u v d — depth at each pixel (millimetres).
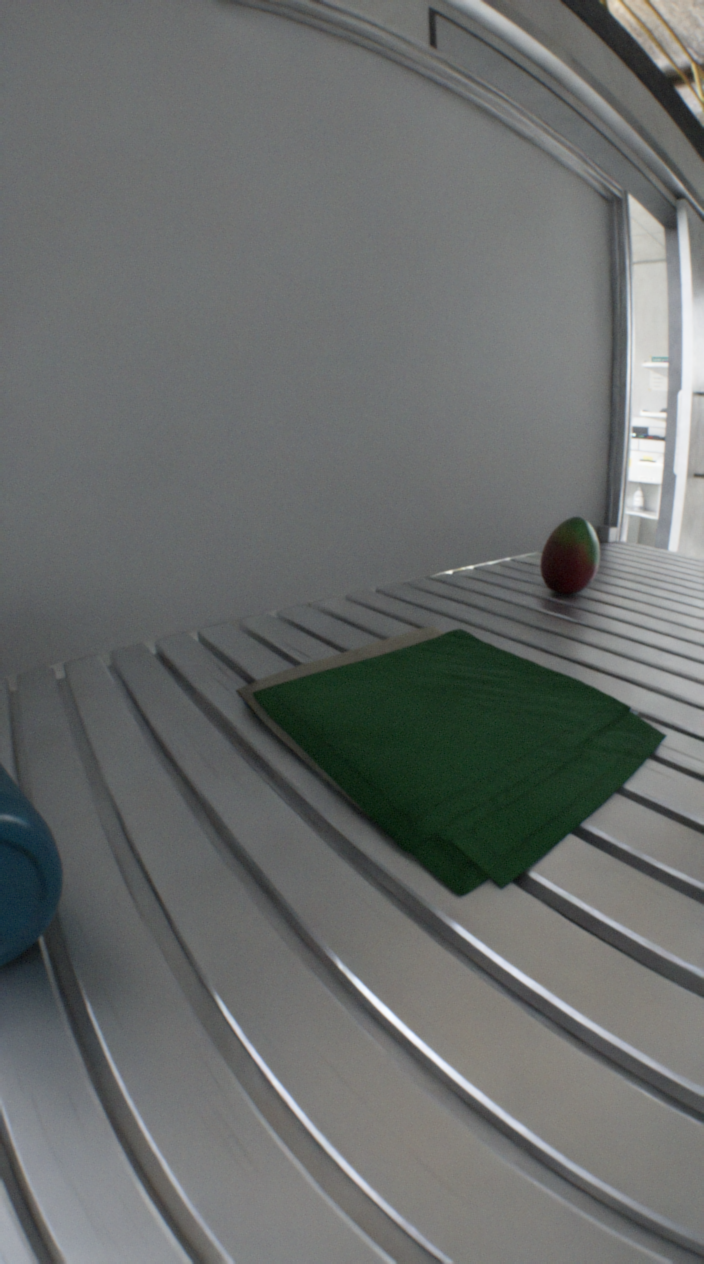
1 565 310
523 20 673
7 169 206
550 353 656
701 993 126
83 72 197
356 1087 102
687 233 1476
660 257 3074
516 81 868
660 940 143
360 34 307
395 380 500
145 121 254
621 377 778
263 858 190
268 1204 66
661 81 1240
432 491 577
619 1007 121
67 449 321
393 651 356
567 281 643
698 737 272
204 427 389
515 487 676
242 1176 73
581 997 127
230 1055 117
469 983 136
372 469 514
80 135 228
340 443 480
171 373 356
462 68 377
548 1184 76
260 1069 111
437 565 615
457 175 464
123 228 287
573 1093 96
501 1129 94
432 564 609
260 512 446
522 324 603
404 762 235
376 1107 96
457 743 250
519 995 141
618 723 276
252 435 419
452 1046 115
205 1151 78
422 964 144
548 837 198
